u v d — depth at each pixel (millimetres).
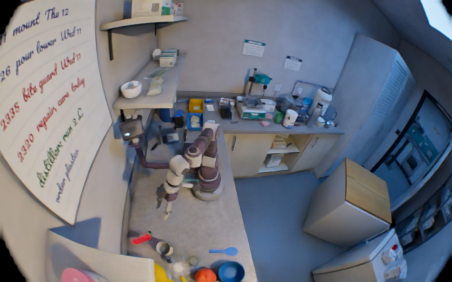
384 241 619
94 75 354
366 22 1094
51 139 186
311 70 1573
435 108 1513
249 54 1367
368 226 963
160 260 501
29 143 111
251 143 1471
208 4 981
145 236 527
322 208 1374
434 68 616
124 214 568
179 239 602
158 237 583
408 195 934
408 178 2361
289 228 1537
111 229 425
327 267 930
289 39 1297
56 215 159
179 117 1168
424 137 1952
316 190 1853
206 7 998
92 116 375
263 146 1534
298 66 1519
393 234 654
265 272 1133
